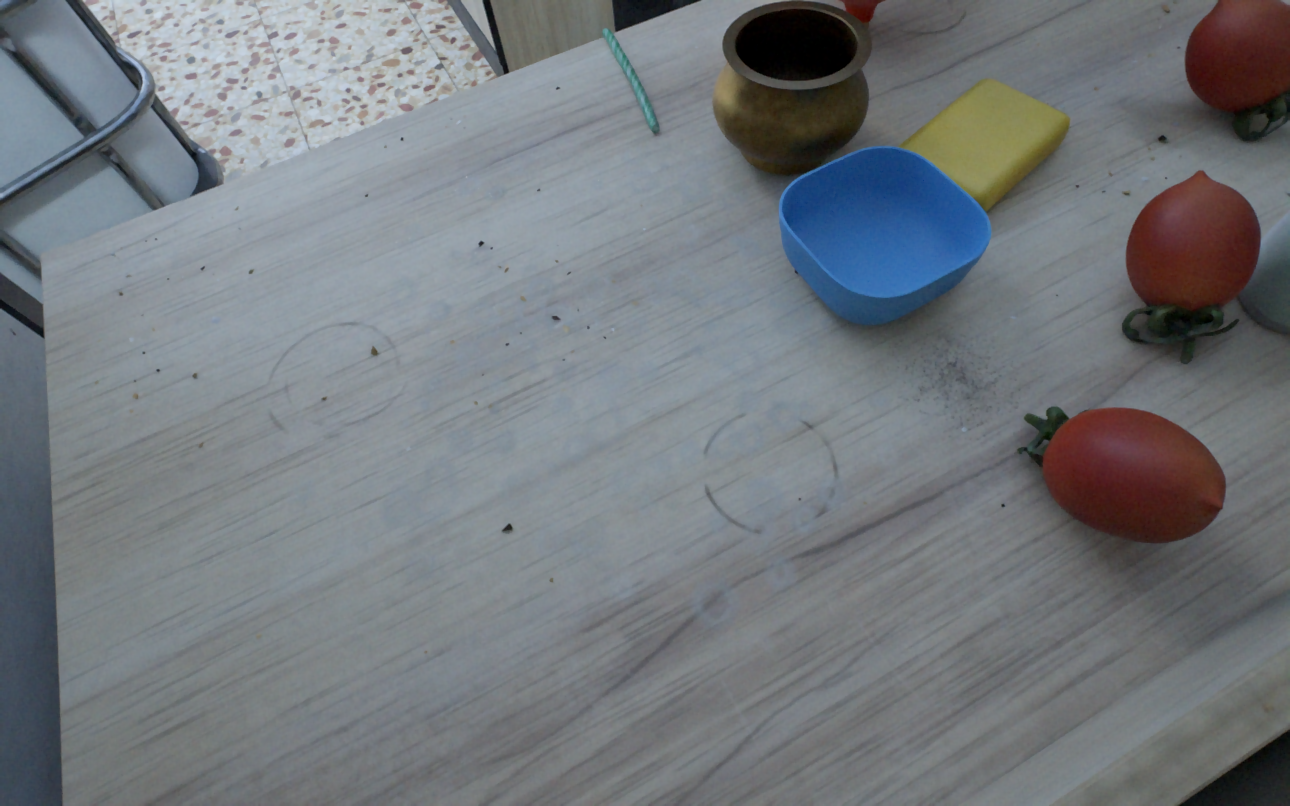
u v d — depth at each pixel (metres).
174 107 2.105
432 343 0.421
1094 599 0.317
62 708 0.328
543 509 0.361
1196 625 0.309
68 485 0.390
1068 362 0.381
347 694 0.321
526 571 0.345
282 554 0.359
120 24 2.370
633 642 0.324
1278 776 0.266
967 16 0.544
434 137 0.519
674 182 0.474
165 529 0.371
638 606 0.332
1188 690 0.240
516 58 1.919
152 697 0.327
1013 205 0.441
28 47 1.080
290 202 0.495
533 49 1.923
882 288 0.408
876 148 0.411
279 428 0.398
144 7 2.415
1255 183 0.435
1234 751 0.208
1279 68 0.420
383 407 0.400
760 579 0.334
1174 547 0.326
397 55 2.150
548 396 0.396
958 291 0.411
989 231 0.372
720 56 0.542
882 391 0.381
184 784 0.307
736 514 0.352
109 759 0.315
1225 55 0.426
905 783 0.287
